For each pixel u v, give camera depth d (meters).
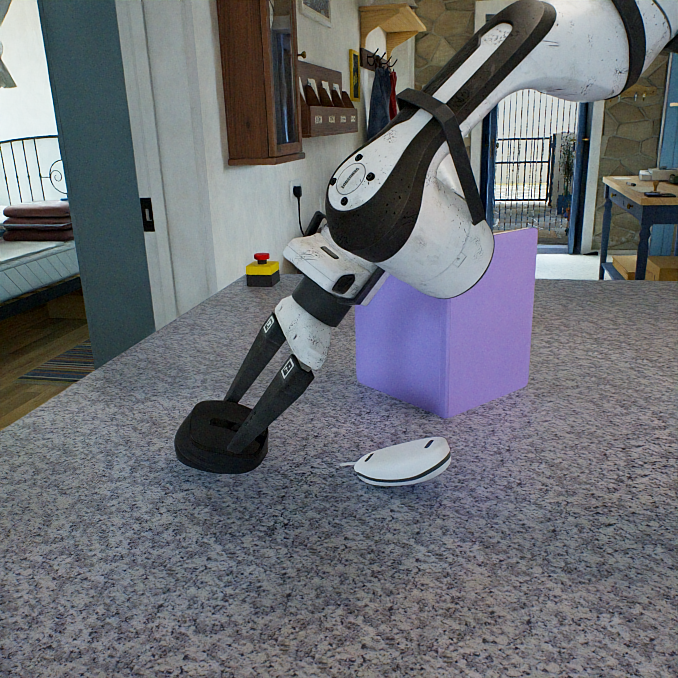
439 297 0.646
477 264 0.612
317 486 0.747
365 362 1.016
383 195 0.530
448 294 0.633
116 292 2.503
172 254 1.808
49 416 0.956
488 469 0.771
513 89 0.541
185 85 1.653
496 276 0.898
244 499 0.727
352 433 0.871
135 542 0.658
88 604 0.574
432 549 0.631
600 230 6.045
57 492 0.754
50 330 4.349
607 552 0.618
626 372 1.043
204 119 1.781
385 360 0.978
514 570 0.598
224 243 1.949
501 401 0.953
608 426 0.866
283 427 0.895
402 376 0.956
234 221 2.018
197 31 1.718
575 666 0.492
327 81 3.016
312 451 0.827
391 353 0.963
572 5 0.538
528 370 0.996
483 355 0.921
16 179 5.350
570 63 0.541
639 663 0.493
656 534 0.642
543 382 1.015
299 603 0.566
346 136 3.494
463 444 0.832
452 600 0.564
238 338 1.276
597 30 0.535
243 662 0.506
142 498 0.736
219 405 0.772
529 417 0.899
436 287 0.620
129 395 1.021
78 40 2.230
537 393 0.976
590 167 5.893
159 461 0.816
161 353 1.206
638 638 0.516
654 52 0.564
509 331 0.944
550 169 9.292
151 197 1.769
